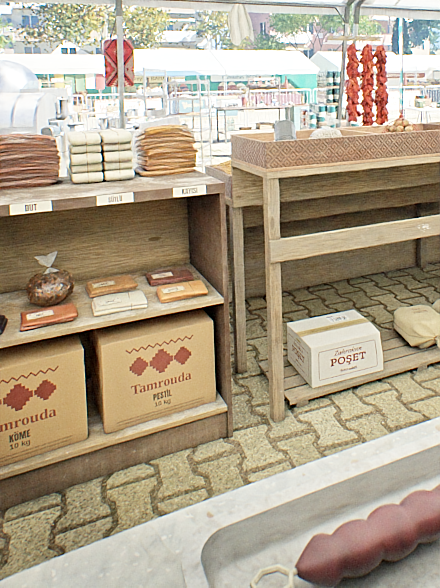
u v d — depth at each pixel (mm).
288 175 2044
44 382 1767
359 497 452
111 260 2229
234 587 390
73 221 2154
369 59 4933
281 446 1973
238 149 2270
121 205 2228
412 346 2561
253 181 2395
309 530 430
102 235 2206
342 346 2307
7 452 1733
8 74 7514
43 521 1673
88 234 2182
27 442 1758
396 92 18661
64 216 2138
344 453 526
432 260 3903
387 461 470
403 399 2248
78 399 1821
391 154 2251
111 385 1862
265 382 2393
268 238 2042
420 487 474
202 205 2143
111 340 1872
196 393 2005
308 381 2295
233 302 2457
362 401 2242
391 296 3321
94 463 1830
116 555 421
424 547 420
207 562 388
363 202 3132
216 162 9253
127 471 1866
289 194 2476
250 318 3049
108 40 4188
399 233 2273
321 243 2115
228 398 2010
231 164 2355
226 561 401
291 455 1925
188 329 1972
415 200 3292
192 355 1986
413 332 2566
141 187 1875
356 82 4918
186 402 1990
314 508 435
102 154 2032
